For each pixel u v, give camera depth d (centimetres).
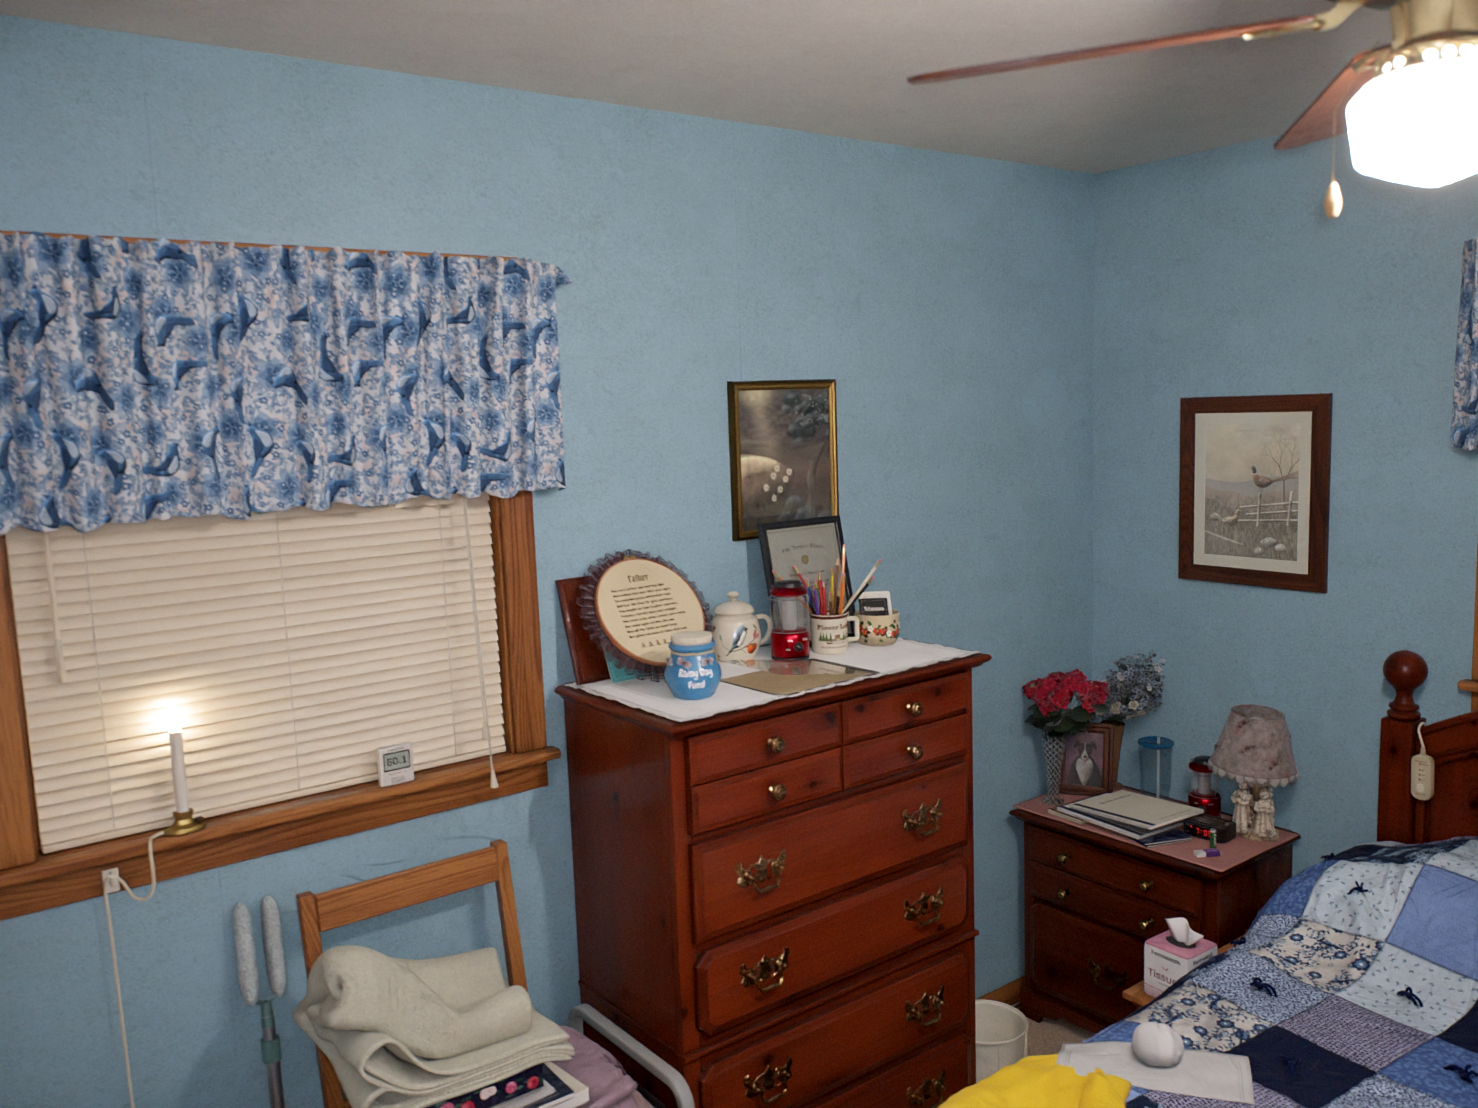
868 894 250.0
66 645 196.3
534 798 249.4
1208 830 307.5
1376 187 284.0
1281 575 311.4
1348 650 301.0
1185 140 304.0
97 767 200.0
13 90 183.6
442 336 217.8
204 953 211.2
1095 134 293.2
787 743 232.2
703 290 265.2
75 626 196.3
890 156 296.3
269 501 205.9
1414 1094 196.0
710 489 270.7
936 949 265.1
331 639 222.5
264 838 214.7
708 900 223.3
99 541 197.6
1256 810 306.0
